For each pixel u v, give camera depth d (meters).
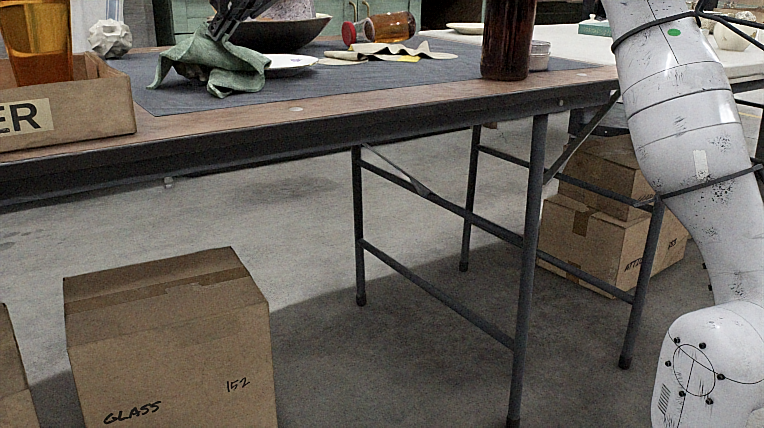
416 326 1.618
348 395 1.352
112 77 0.573
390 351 1.510
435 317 1.660
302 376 1.413
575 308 1.710
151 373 1.049
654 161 0.517
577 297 1.768
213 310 1.079
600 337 1.575
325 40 1.381
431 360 1.477
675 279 1.875
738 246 0.507
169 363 1.059
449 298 1.340
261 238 2.127
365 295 1.705
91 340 0.984
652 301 1.749
